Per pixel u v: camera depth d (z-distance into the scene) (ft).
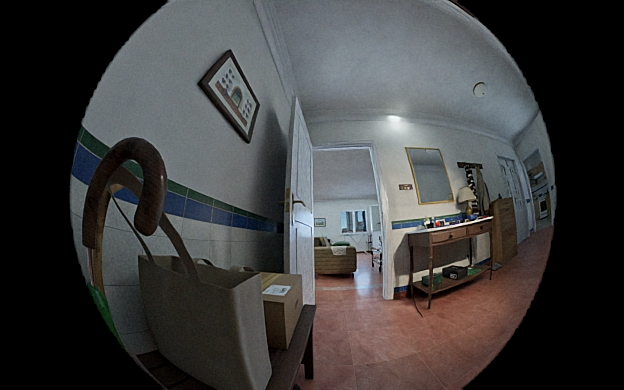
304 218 4.044
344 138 6.502
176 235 0.443
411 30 2.186
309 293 4.095
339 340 2.454
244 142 2.538
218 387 0.269
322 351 2.084
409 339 1.907
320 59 3.984
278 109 4.459
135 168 0.656
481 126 5.224
